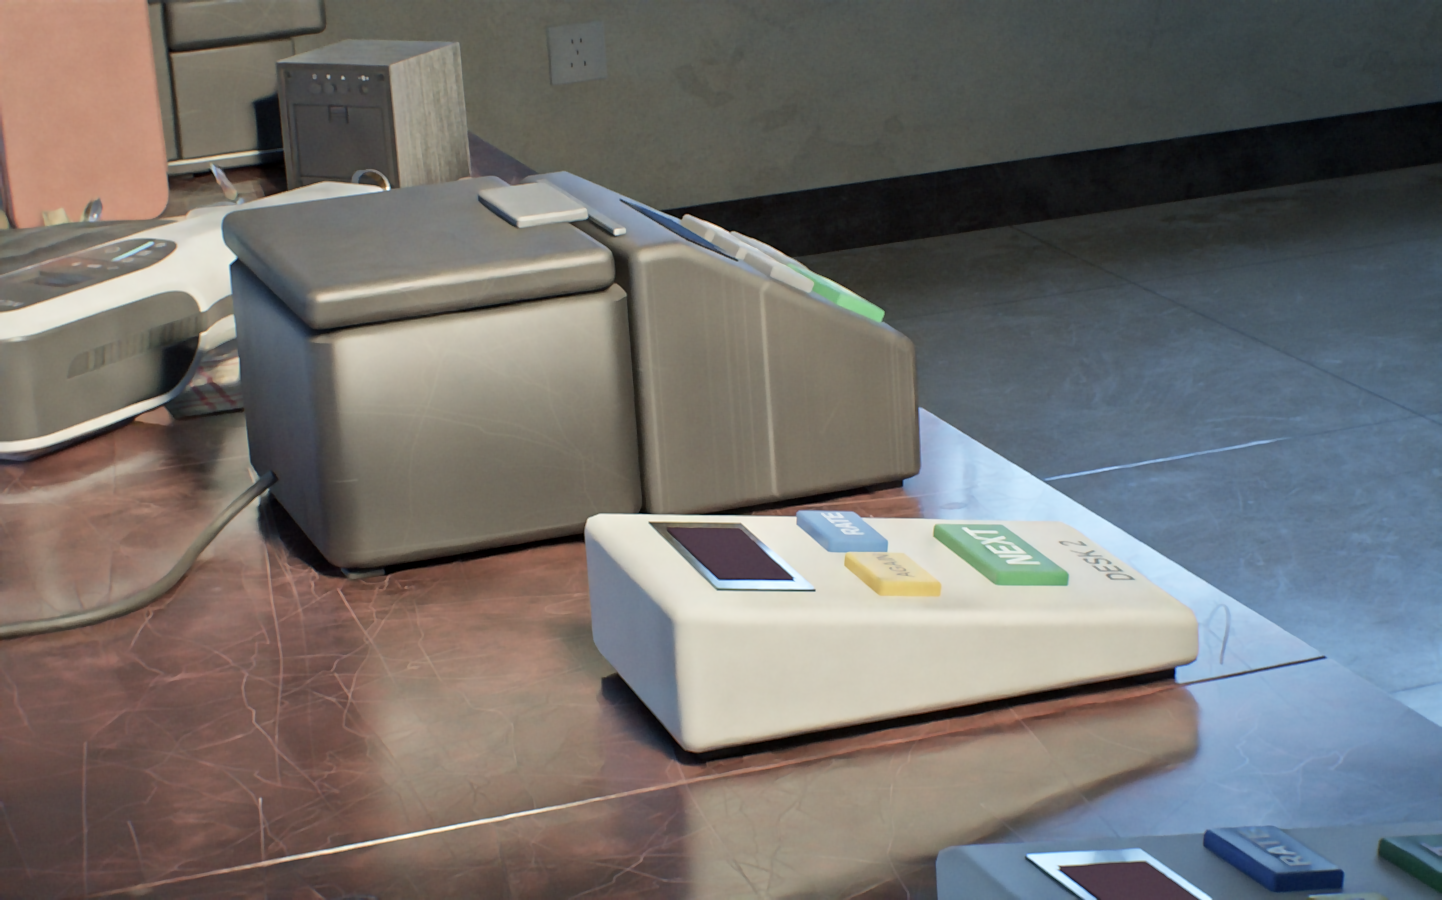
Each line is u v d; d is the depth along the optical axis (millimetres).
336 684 986
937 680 918
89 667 1014
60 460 1231
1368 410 4207
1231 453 4073
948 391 4417
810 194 5174
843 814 868
